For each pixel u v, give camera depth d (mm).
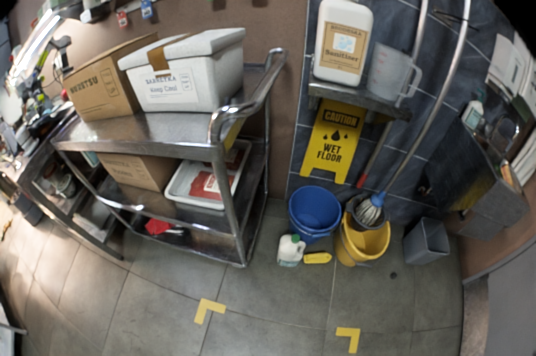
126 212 1263
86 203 815
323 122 706
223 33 294
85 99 387
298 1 359
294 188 1139
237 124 360
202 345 820
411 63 352
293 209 1117
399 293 903
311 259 1027
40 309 760
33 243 1084
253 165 780
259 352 801
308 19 403
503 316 299
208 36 290
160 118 408
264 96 277
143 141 327
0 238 1062
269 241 1132
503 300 357
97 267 1025
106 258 1066
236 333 858
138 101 440
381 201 791
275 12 411
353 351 761
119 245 1120
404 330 773
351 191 1024
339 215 924
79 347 693
